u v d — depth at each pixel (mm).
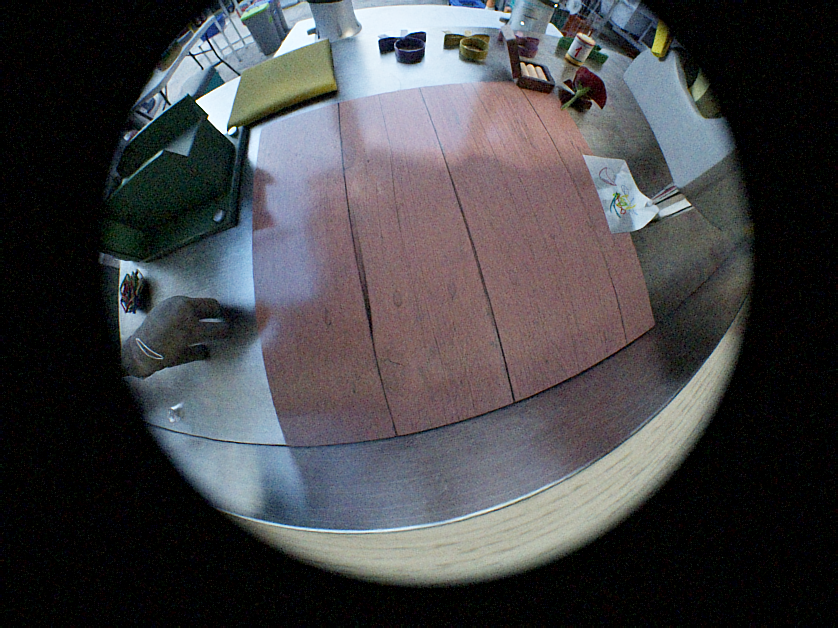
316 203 207
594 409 118
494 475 94
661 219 194
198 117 147
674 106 66
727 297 128
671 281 203
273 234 198
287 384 165
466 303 189
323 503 84
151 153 141
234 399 158
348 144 225
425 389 171
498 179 220
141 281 166
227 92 258
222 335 165
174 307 112
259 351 172
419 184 215
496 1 1730
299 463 126
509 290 193
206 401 153
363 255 196
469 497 82
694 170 56
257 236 197
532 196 217
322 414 161
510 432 131
